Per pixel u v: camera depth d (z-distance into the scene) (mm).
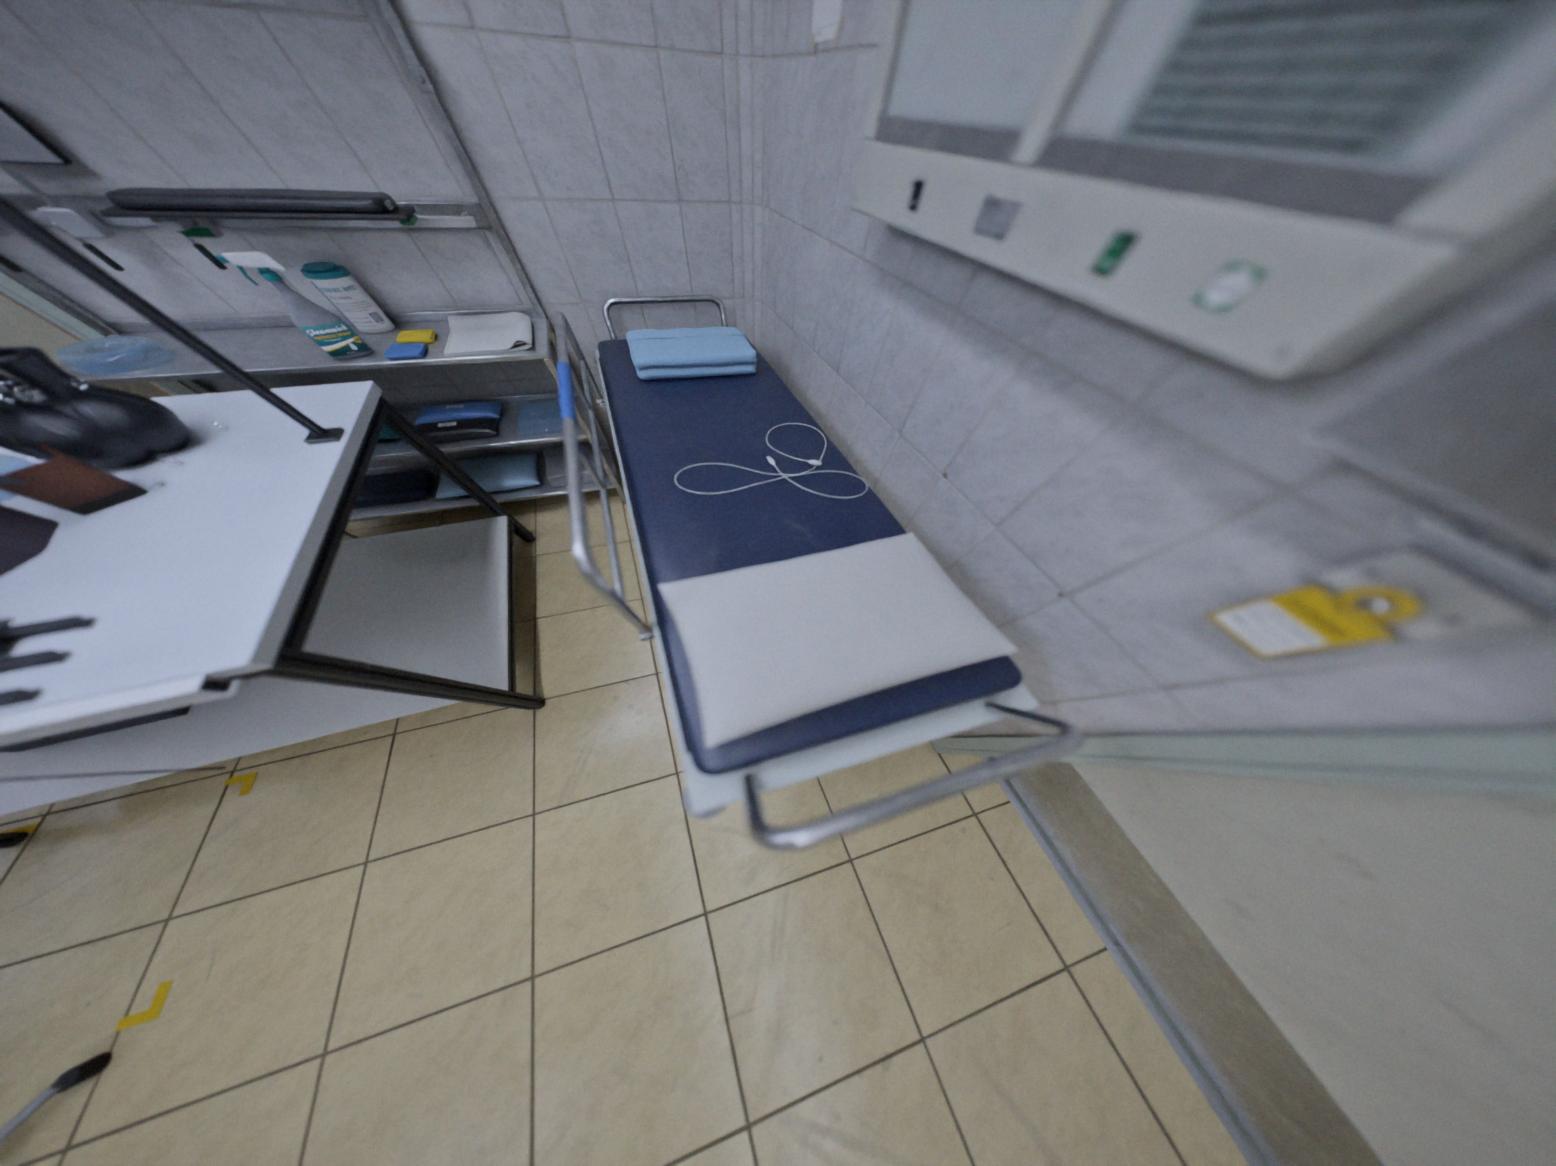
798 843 375
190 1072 774
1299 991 616
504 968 886
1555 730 271
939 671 572
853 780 1170
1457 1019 466
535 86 911
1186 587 459
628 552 1702
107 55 752
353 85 849
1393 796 458
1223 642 442
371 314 1150
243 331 1153
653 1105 777
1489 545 275
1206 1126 794
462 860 1005
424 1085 778
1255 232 282
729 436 1018
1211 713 476
